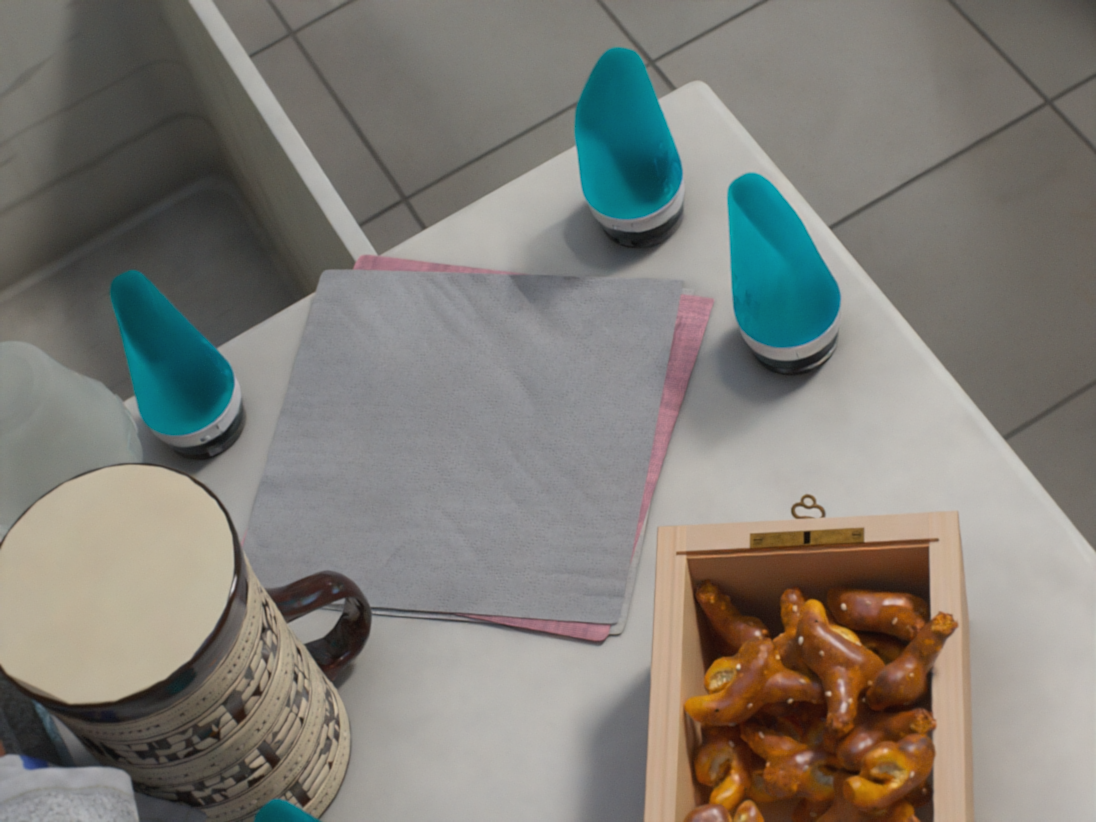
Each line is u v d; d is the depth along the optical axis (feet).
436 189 7.733
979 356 6.917
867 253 7.217
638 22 7.974
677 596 2.675
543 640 3.006
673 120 3.457
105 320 5.356
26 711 2.784
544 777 2.894
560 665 2.980
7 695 2.793
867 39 7.715
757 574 2.735
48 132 5.207
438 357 3.286
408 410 3.245
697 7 7.957
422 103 7.969
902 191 7.325
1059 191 7.198
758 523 2.707
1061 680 2.818
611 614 2.993
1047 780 2.748
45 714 3.038
